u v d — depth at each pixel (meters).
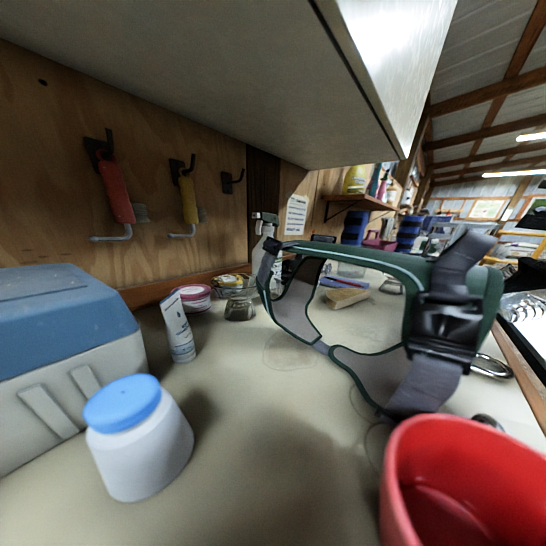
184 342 0.252
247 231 0.597
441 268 0.145
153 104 0.329
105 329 0.162
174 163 0.380
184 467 0.157
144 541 0.121
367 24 0.209
